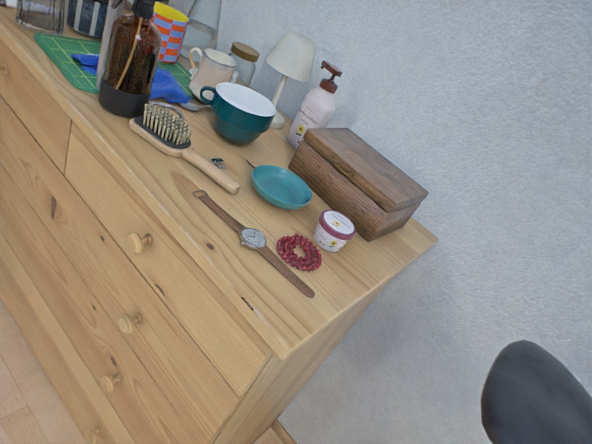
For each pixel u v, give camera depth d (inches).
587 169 26.58
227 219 22.90
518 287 30.67
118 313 29.52
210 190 24.62
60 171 30.61
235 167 27.97
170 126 26.17
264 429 47.36
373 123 35.04
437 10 30.08
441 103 31.28
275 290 20.37
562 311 29.20
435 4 30.07
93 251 29.89
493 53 28.46
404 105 33.07
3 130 35.69
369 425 42.37
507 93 28.45
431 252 34.29
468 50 29.38
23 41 28.90
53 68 27.79
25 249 38.60
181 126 25.89
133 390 30.68
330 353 42.69
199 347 24.16
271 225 24.52
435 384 36.67
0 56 32.76
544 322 30.08
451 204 32.43
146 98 26.73
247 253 21.62
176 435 28.03
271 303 19.57
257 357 20.94
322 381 45.18
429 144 32.50
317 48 36.84
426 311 35.71
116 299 29.25
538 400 19.24
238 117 28.24
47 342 40.33
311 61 33.03
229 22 42.51
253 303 19.08
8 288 44.45
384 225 27.59
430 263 34.55
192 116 31.10
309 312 20.20
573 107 26.34
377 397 40.97
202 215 22.46
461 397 35.39
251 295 19.41
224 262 20.36
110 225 27.50
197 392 25.20
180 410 26.96
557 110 26.90
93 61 29.41
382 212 26.61
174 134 25.84
